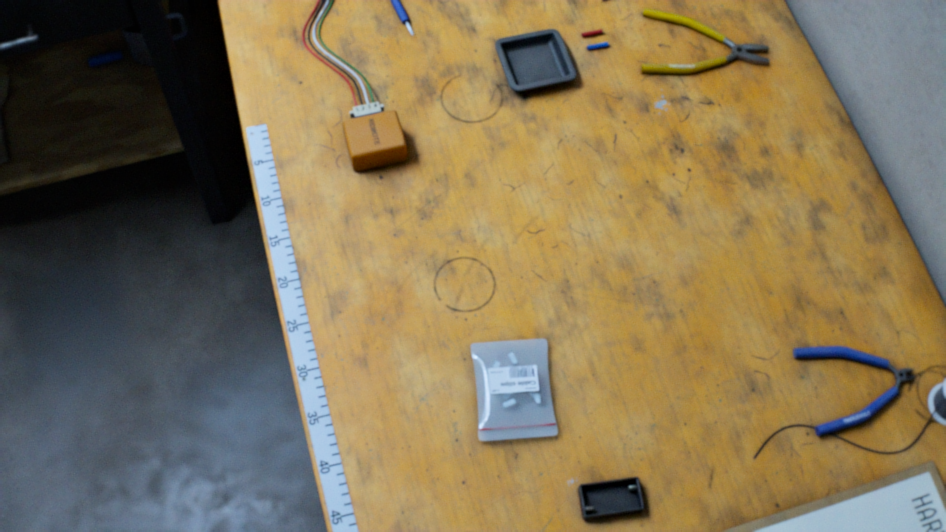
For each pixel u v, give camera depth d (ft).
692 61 3.981
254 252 6.895
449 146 3.766
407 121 3.814
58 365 6.475
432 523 3.124
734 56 3.969
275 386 6.455
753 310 3.484
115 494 6.092
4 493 6.061
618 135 3.806
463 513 3.141
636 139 3.800
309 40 3.978
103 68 6.868
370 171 3.709
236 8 4.061
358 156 3.622
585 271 3.540
